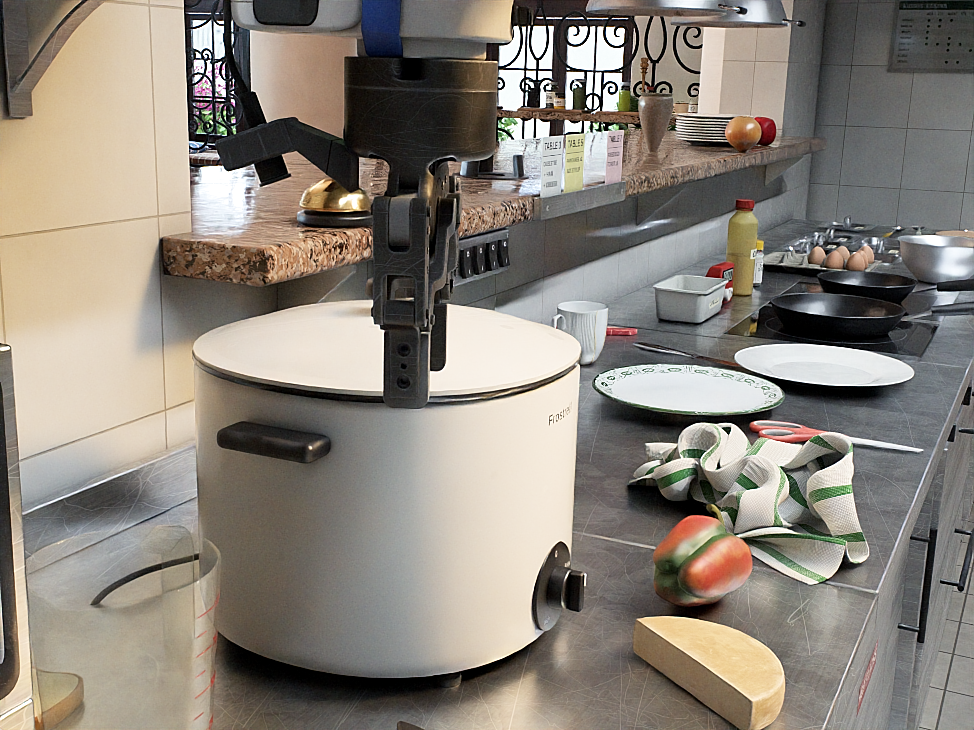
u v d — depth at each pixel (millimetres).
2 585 622
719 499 1292
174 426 1265
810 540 1143
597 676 931
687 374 1815
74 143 1090
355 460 848
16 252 1045
